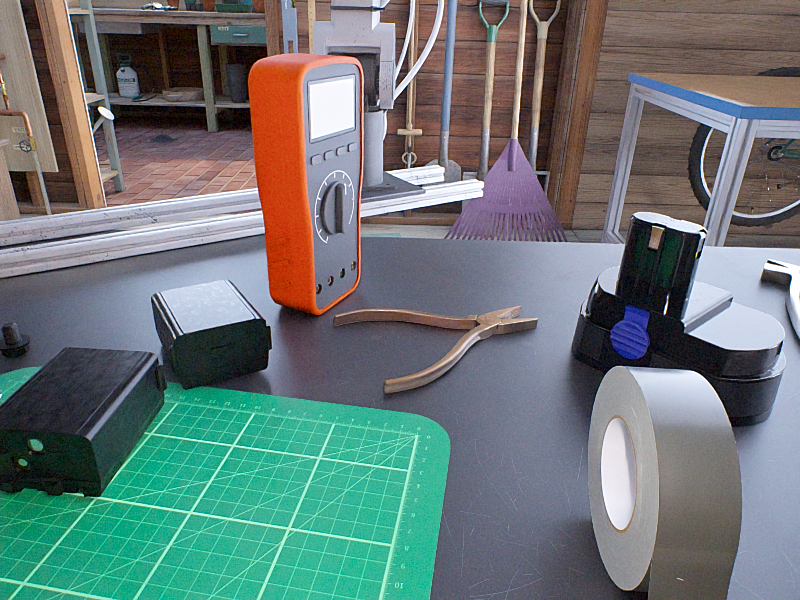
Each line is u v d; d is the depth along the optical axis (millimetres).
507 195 2508
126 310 479
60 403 297
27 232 605
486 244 635
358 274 521
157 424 347
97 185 2931
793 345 456
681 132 2720
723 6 2490
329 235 465
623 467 280
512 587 258
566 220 2912
